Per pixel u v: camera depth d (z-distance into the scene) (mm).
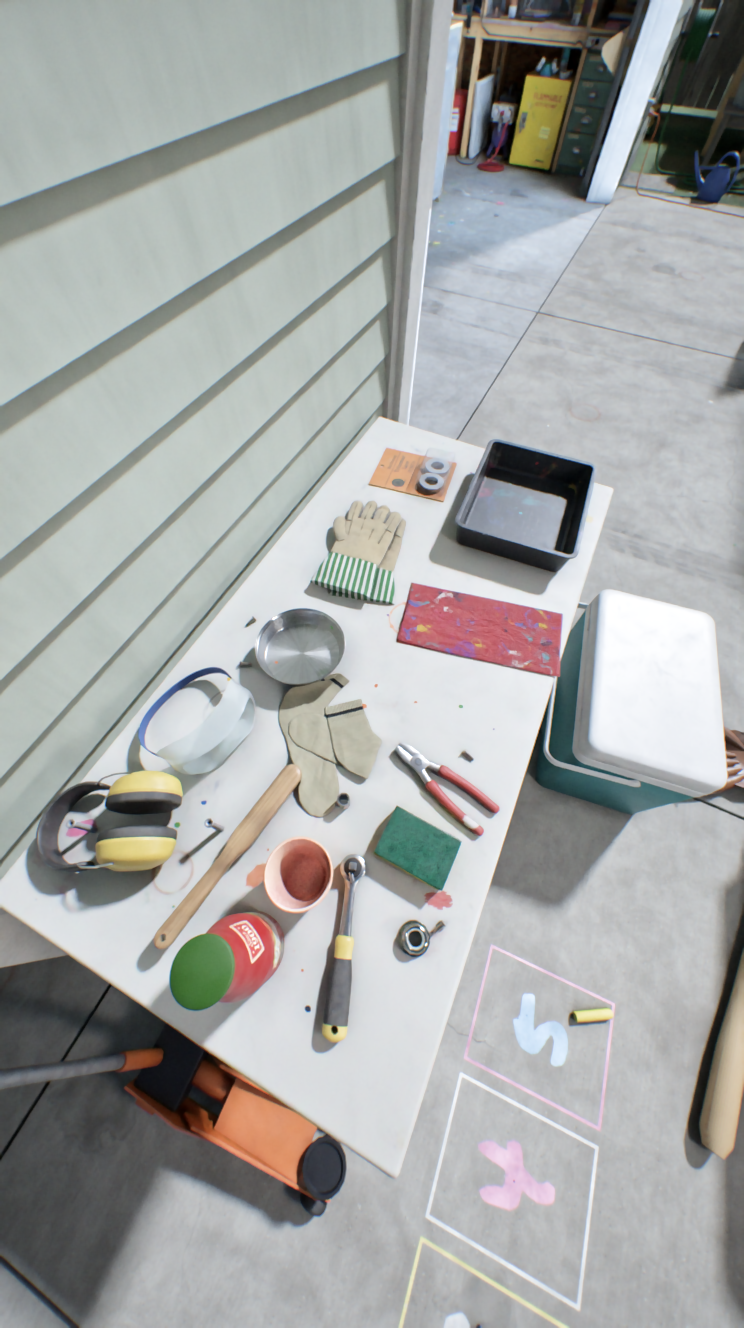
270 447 842
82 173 401
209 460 700
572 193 4168
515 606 814
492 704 717
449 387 2498
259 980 442
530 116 4214
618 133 3690
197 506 727
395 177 864
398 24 695
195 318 580
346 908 556
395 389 1244
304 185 652
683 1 3425
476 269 3288
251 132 548
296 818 624
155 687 819
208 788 642
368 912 568
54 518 518
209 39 458
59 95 369
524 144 4370
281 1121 921
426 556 874
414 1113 476
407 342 1146
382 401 1220
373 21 647
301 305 750
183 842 606
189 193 505
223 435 709
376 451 1035
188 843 605
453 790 647
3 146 350
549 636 782
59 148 381
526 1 3992
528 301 3044
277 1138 909
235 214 567
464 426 2320
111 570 609
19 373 419
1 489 449
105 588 625
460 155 4643
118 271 466
